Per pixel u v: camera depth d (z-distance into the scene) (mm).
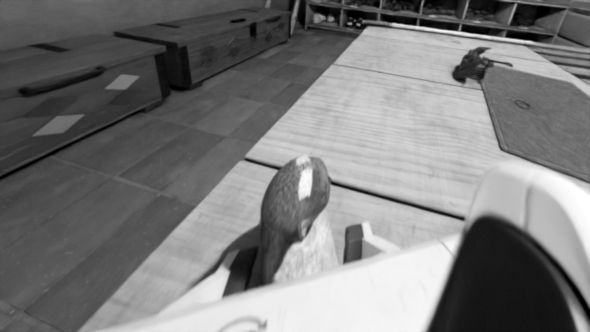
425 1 2267
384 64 409
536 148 226
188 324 55
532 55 557
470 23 1872
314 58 1595
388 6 2255
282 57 1558
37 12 843
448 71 405
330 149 202
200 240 128
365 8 2051
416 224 147
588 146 236
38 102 601
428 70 401
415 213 154
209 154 727
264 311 58
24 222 504
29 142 600
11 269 430
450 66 430
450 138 231
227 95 1055
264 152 192
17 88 560
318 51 1739
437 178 183
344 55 434
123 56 768
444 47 552
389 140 220
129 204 561
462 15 1917
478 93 334
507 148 222
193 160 700
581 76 460
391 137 224
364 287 64
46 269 435
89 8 978
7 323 370
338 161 190
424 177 183
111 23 1062
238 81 1188
